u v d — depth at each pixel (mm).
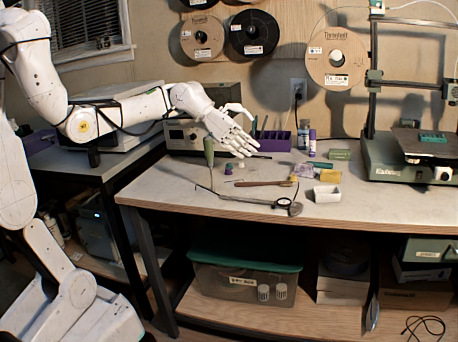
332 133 1265
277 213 743
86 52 1485
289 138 1106
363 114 1188
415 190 774
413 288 991
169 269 1666
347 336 976
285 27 1129
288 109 1284
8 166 652
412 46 1007
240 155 896
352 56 836
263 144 1128
